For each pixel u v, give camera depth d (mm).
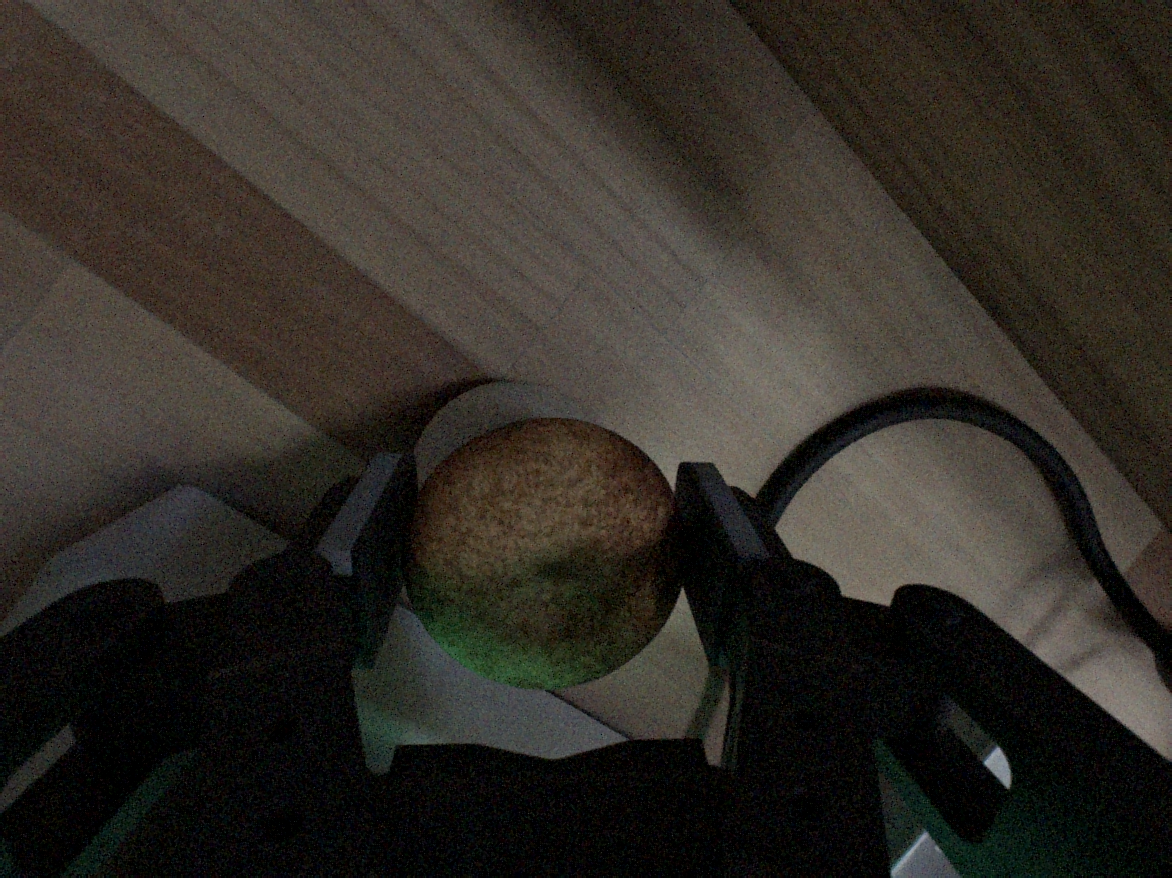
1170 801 56
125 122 143
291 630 68
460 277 165
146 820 85
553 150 164
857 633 82
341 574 85
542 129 162
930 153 159
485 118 159
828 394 196
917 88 145
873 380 199
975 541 221
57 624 66
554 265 170
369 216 158
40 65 137
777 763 51
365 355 164
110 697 67
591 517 98
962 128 145
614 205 170
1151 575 243
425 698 141
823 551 208
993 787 78
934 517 215
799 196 181
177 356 155
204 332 155
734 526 99
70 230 145
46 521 156
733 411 190
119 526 123
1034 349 200
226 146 148
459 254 164
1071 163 133
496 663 102
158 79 142
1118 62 109
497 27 155
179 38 142
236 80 146
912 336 198
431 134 157
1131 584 242
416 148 157
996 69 127
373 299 162
